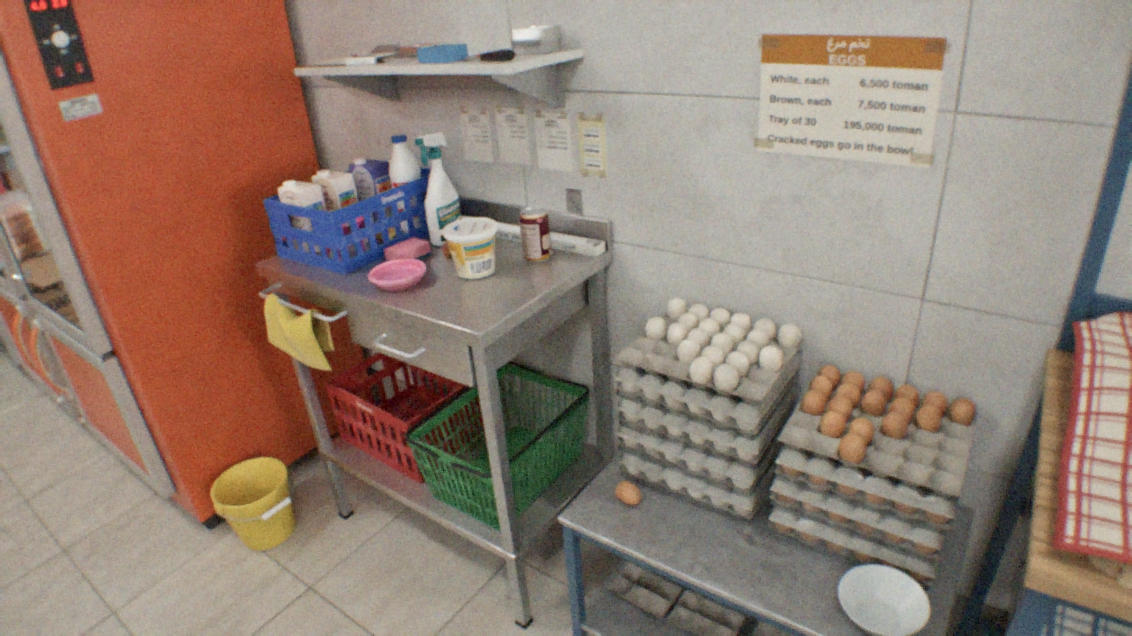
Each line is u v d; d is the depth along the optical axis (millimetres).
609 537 1262
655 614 1463
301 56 1898
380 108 1788
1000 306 1071
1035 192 971
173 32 1559
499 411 1320
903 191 1094
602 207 1487
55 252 1530
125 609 1717
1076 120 898
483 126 1593
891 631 1014
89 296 1616
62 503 2131
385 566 1822
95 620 1684
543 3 1353
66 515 2075
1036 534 679
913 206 1095
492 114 1563
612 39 1297
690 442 1252
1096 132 889
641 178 1395
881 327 1216
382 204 1545
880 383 1192
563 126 1455
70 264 1562
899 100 1036
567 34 1352
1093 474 693
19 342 2138
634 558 1242
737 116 1215
